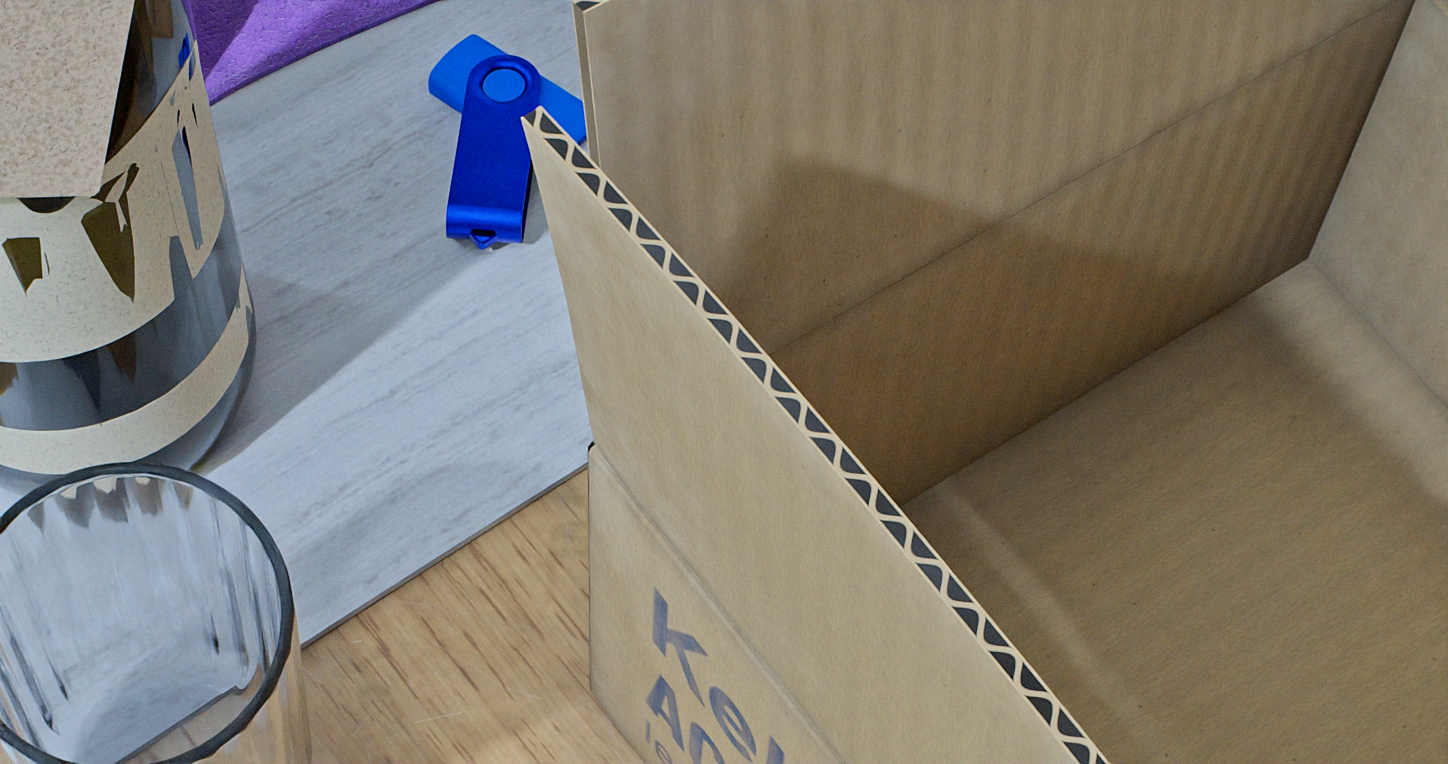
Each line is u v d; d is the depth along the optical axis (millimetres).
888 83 440
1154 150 514
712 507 416
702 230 440
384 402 603
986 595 584
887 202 468
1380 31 534
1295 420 605
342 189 629
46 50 443
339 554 586
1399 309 603
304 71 644
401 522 590
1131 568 587
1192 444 602
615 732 573
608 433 451
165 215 505
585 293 402
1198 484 597
